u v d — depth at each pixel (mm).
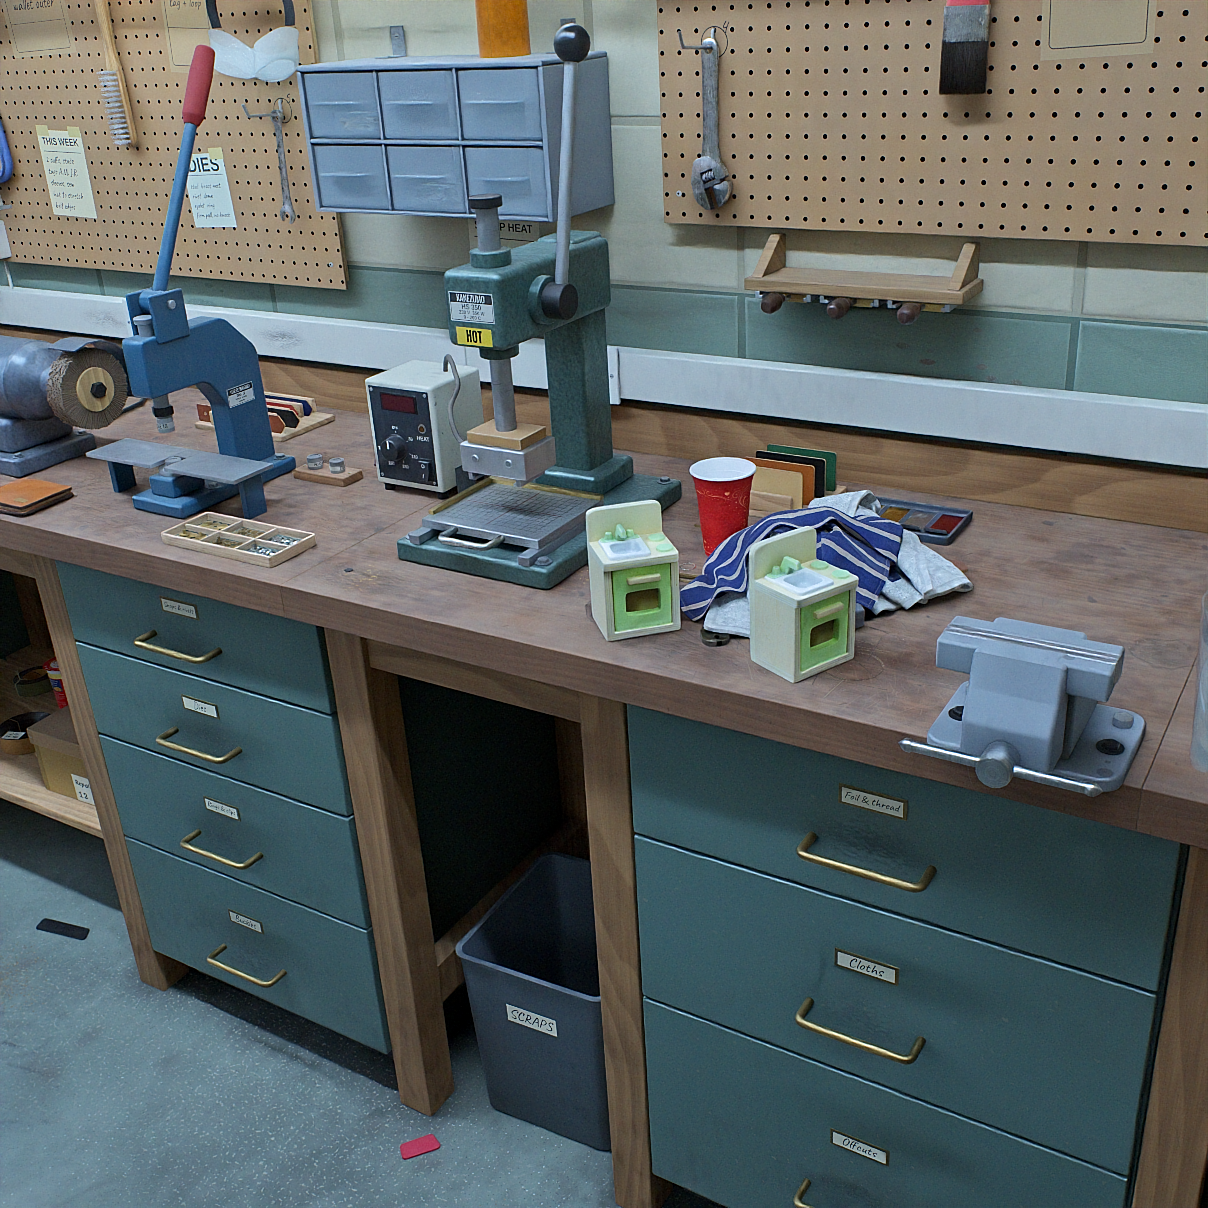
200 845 2001
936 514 1688
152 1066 2100
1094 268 1567
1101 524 1641
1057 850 1227
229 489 1889
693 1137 1665
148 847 2083
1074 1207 1385
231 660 1777
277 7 2009
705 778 1419
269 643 1720
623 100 1798
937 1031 1389
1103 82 1463
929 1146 1459
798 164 1680
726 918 1484
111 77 2201
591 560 1434
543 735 2175
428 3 1899
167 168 2262
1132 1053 1272
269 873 1932
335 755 1740
